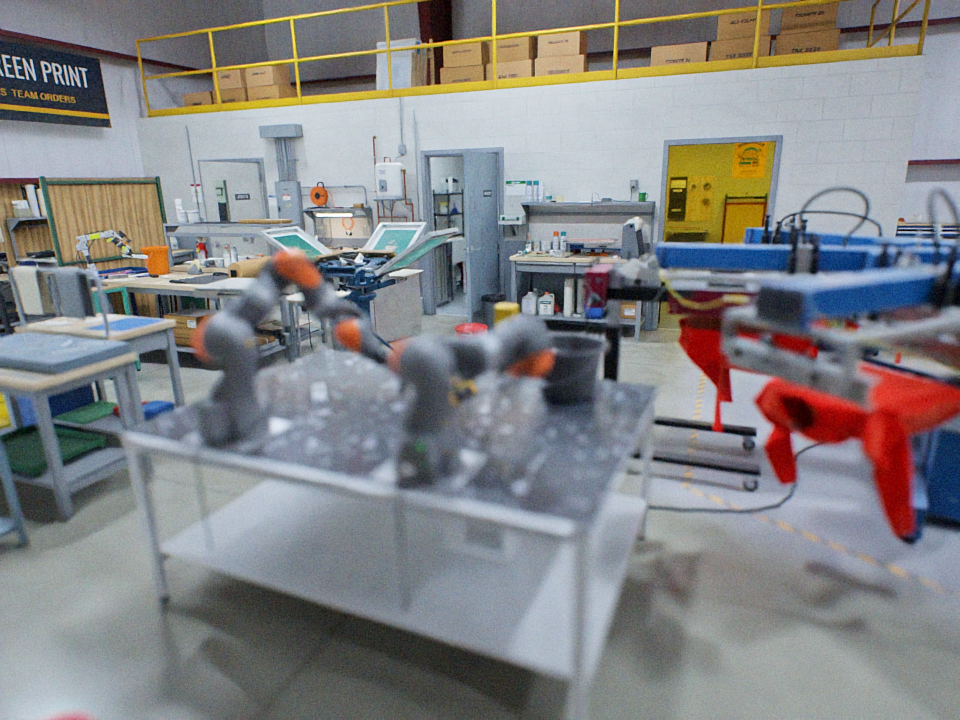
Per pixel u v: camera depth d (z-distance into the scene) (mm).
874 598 2551
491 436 2279
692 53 6555
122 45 8913
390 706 2073
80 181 6238
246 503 2961
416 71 8044
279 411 2577
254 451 2192
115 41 8808
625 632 2389
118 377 3788
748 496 3386
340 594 2288
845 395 2062
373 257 5515
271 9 11359
